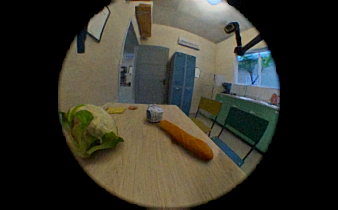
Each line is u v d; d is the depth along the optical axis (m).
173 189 0.075
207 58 2.110
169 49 1.780
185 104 1.767
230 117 0.505
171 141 0.235
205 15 0.915
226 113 1.337
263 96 0.738
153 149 0.189
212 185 0.070
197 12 0.892
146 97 1.827
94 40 0.252
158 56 1.652
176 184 0.087
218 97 1.623
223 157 0.143
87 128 0.081
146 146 0.197
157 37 1.611
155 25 1.481
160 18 1.240
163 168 0.128
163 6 0.833
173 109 0.589
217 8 0.599
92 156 0.092
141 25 1.029
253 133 0.258
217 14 0.757
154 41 1.627
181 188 0.077
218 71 2.148
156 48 1.573
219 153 0.163
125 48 2.926
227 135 1.114
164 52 1.661
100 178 0.054
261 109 0.572
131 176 0.090
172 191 0.070
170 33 1.650
